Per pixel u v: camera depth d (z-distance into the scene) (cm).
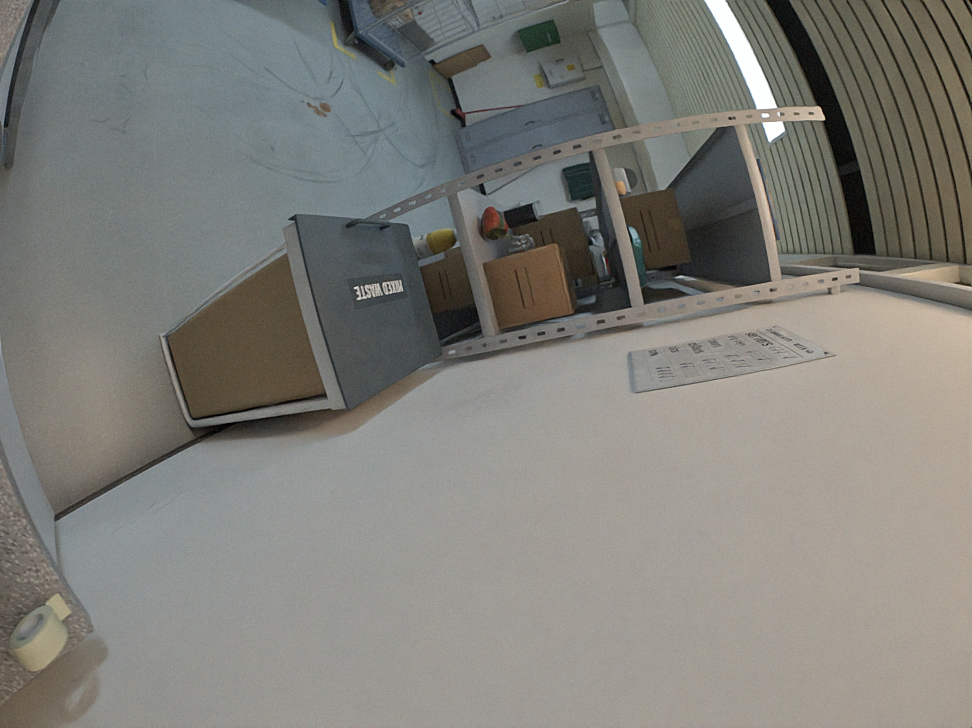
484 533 25.9
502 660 14.4
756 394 32.3
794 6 64.0
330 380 60.3
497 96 382.8
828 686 5.7
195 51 84.6
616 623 14.7
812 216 137.4
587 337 87.9
